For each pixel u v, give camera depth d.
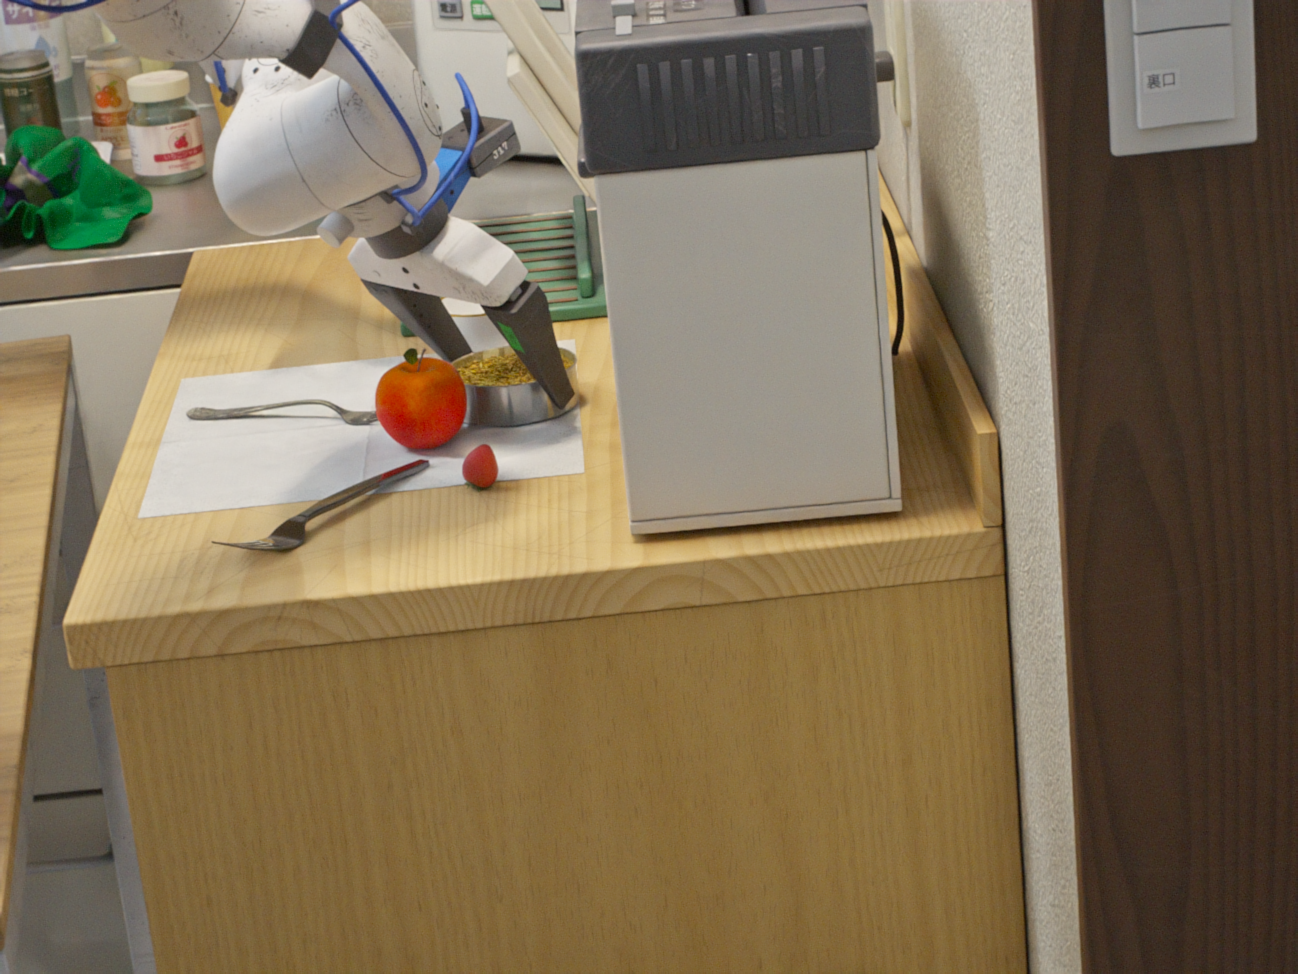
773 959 1.938
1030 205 1.598
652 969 1.937
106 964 2.832
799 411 1.840
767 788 1.898
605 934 1.927
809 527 1.869
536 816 1.898
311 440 2.104
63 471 2.360
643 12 1.830
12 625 1.979
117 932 2.822
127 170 2.892
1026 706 1.833
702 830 1.906
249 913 1.912
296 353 2.299
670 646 1.863
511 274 2.006
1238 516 1.554
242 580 1.874
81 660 1.846
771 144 1.782
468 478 1.976
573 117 2.324
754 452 1.849
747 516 1.863
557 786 1.891
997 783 1.903
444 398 2.037
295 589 1.852
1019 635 1.832
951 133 1.916
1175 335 1.520
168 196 2.784
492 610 1.846
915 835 1.913
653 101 1.772
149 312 2.624
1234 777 1.603
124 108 2.913
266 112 1.885
